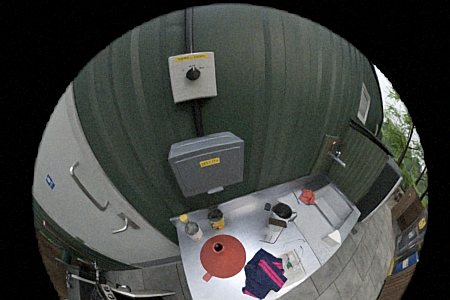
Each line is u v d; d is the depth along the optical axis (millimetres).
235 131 341
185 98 184
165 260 1029
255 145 426
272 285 359
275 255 474
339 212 766
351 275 732
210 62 124
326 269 947
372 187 736
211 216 523
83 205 225
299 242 502
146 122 213
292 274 399
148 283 932
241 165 321
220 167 296
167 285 962
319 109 329
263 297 333
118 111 138
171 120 249
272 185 683
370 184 437
